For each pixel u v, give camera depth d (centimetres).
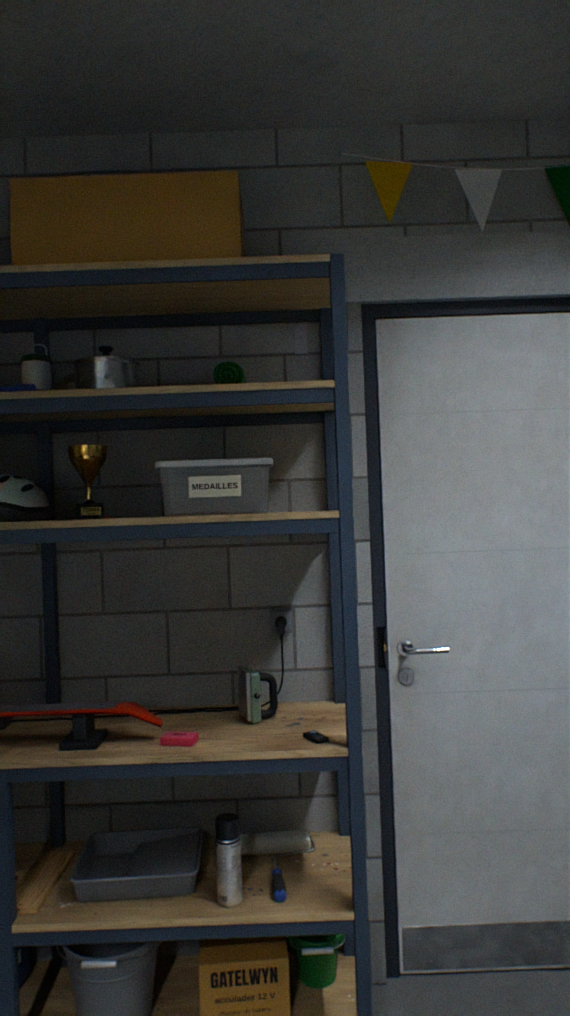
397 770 222.4
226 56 184.8
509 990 213.9
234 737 186.5
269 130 220.8
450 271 220.1
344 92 202.7
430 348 223.7
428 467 223.3
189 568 219.4
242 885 188.6
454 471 223.4
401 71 193.9
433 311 223.4
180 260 175.5
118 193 181.8
